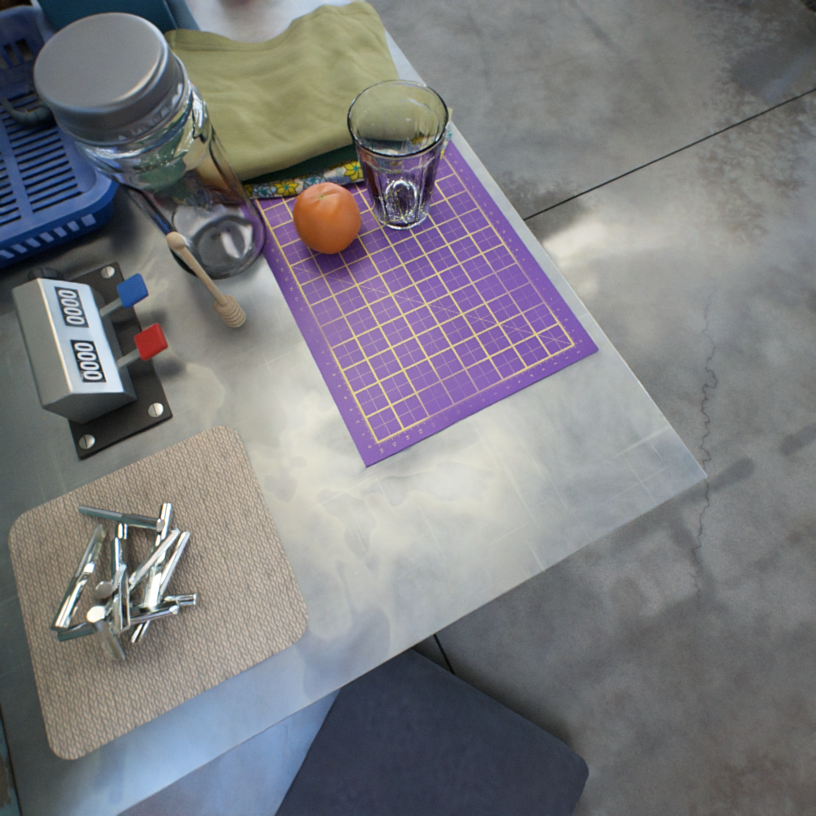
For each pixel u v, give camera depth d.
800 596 1.089
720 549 1.123
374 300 0.407
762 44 1.671
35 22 0.463
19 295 0.357
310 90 0.442
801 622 1.071
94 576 0.336
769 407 1.237
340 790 0.885
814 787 0.971
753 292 1.348
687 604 1.085
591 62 1.651
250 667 0.319
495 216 0.435
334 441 0.370
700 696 1.025
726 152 1.515
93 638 0.323
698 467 0.361
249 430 0.373
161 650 0.320
